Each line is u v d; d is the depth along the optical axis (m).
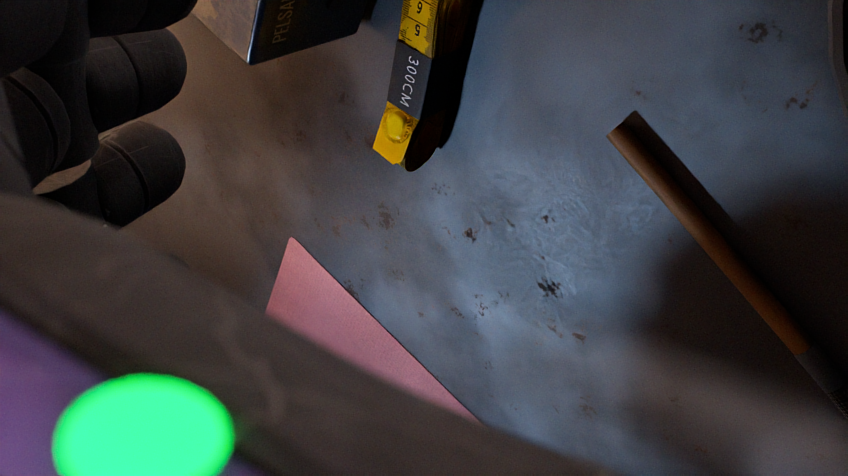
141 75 0.159
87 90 0.148
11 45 0.089
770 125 0.237
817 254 0.245
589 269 0.313
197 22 0.423
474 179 0.334
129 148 0.185
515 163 0.314
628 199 0.285
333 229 0.424
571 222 0.308
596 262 0.308
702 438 0.312
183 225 0.551
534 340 0.354
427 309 0.399
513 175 0.318
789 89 0.228
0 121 0.054
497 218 0.335
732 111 0.243
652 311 0.300
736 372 0.286
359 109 0.364
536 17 0.276
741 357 0.282
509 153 0.314
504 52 0.293
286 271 0.478
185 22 0.431
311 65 0.374
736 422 0.297
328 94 0.375
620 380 0.329
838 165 0.228
